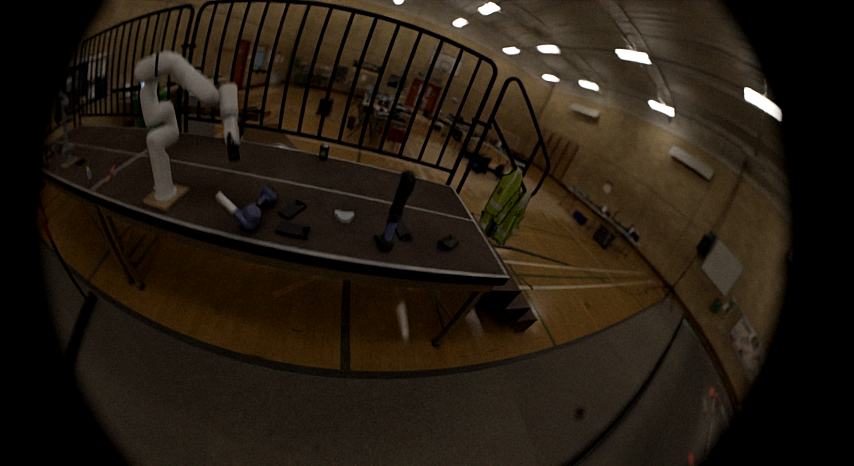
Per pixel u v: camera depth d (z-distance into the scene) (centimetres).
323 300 148.2
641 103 685.7
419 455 79.2
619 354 178.0
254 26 517.0
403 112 574.0
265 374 89.5
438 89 1285.7
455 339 157.4
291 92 824.0
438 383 122.7
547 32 716.2
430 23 1018.1
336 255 82.3
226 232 68.0
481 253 118.1
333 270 88.1
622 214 817.0
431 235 116.2
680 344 223.2
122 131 75.4
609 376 147.5
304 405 85.3
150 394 37.2
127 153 65.0
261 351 99.6
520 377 138.5
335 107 750.4
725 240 284.1
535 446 88.1
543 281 264.6
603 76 844.5
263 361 95.4
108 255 66.0
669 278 524.7
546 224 461.7
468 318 179.1
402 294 179.5
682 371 152.3
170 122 53.9
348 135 490.8
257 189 95.7
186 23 216.3
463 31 1064.3
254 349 98.3
